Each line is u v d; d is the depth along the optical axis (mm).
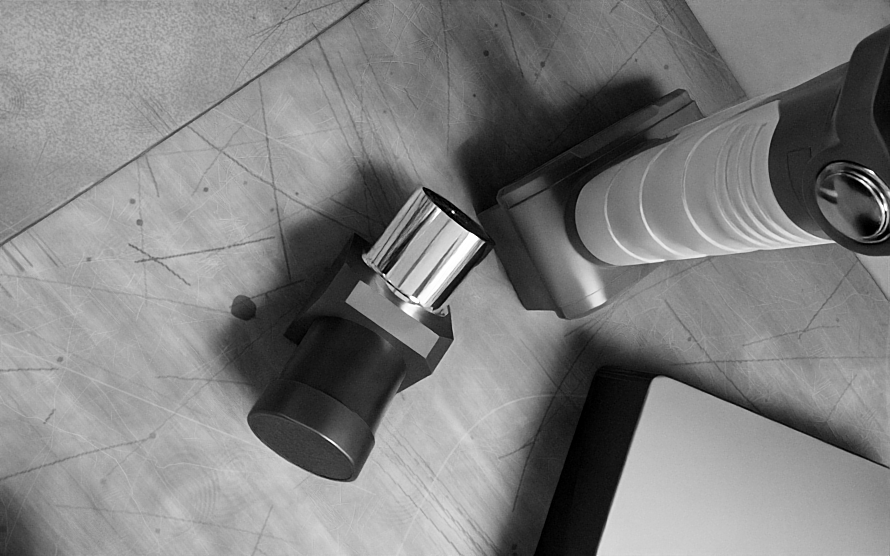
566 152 287
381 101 287
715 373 317
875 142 124
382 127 287
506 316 296
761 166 165
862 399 332
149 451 264
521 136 300
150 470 264
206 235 271
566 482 292
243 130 275
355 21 286
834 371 330
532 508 296
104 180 264
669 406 266
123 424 263
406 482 285
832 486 279
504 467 294
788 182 159
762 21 297
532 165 301
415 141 290
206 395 269
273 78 278
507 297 297
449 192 293
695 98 319
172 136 269
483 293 295
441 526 288
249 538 271
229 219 273
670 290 313
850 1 265
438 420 289
